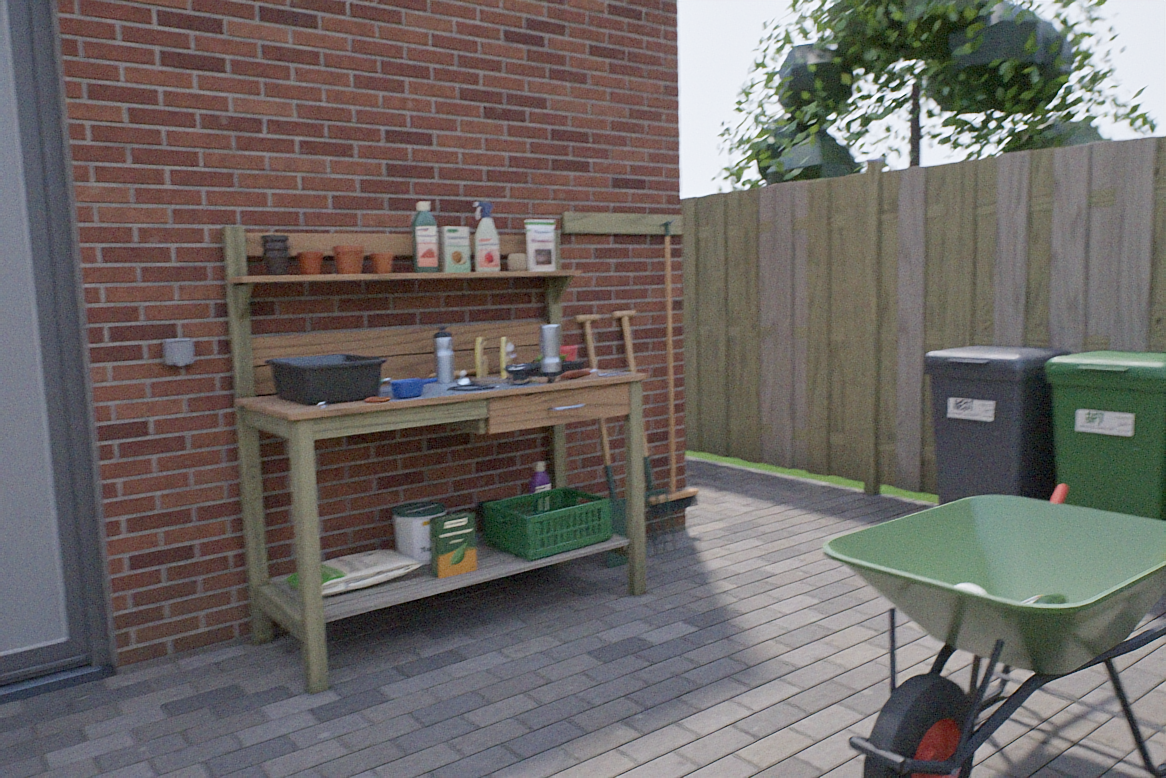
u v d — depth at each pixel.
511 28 3.730
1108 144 4.034
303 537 2.747
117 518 2.964
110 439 2.930
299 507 2.732
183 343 2.993
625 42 4.089
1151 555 2.284
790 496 5.159
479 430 3.137
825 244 5.263
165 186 2.978
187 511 3.093
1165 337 3.922
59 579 2.990
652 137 4.234
